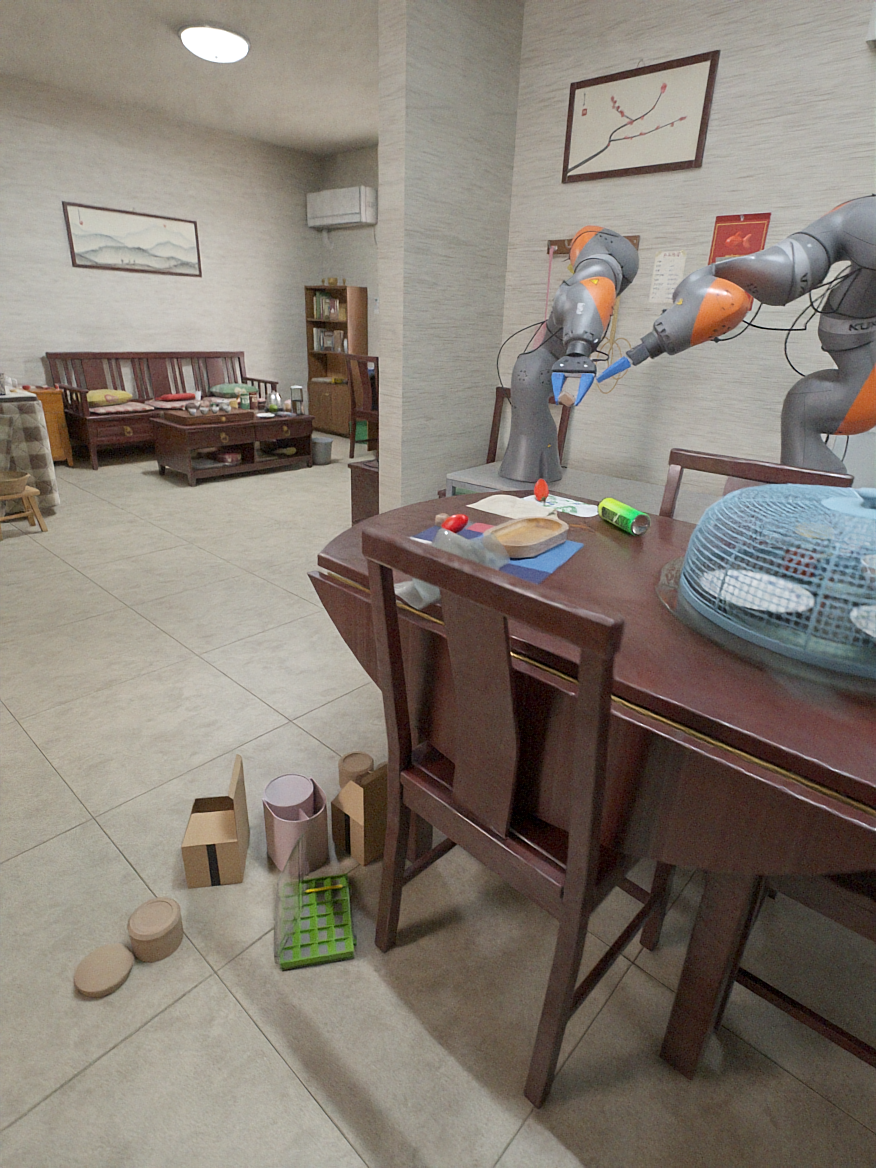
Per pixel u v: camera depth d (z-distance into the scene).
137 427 5.170
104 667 2.302
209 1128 1.018
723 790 0.792
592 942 1.354
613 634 0.702
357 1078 1.094
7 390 3.829
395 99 2.418
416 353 2.794
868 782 0.709
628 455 2.904
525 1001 1.230
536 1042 1.040
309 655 2.445
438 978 1.266
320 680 2.281
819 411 1.671
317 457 5.534
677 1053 1.108
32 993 1.205
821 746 0.767
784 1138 1.038
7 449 3.638
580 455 3.070
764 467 1.600
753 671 0.930
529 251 2.971
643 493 2.171
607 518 1.591
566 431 3.028
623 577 1.260
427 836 1.518
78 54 4.045
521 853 0.993
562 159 2.753
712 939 0.996
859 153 2.087
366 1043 1.147
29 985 1.219
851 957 1.346
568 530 1.535
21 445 3.689
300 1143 1.005
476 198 2.799
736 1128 1.048
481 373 3.156
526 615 0.780
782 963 1.327
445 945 1.333
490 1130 1.031
